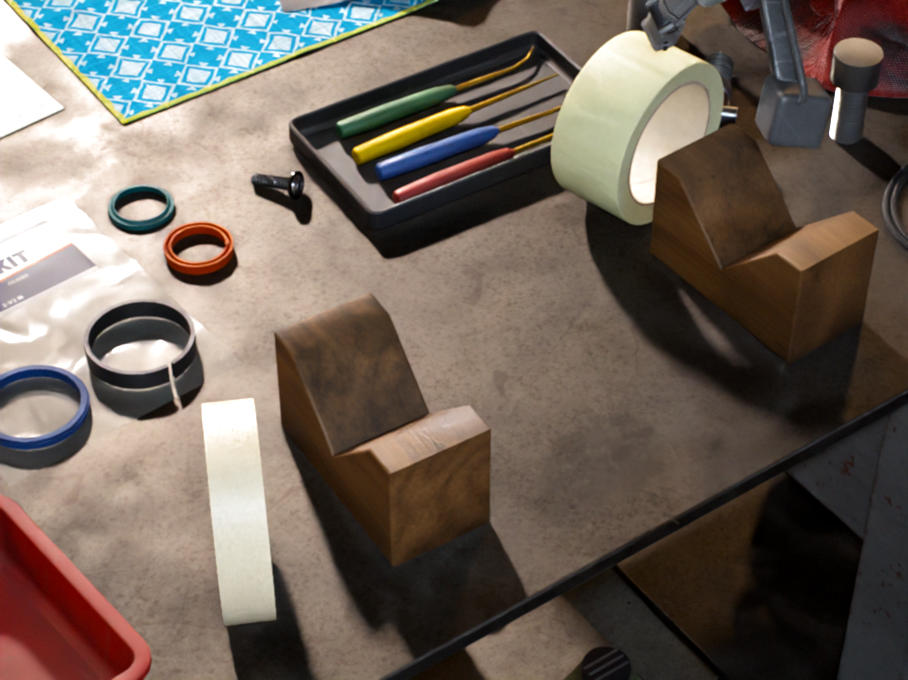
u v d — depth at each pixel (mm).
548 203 1320
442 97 1380
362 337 1137
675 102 1312
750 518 2015
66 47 1436
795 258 1176
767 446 1170
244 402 1050
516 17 1463
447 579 1102
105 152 1357
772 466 1161
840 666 1594
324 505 1139
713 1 941
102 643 1051
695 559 1978
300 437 1158
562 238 1296
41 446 1165
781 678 1879
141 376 1194
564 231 1301
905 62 1421
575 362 1218
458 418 1087
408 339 1232
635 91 1238
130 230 1302
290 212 1314
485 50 1411
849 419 1185
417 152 1332
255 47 1436
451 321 1243
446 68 1401
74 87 1406
